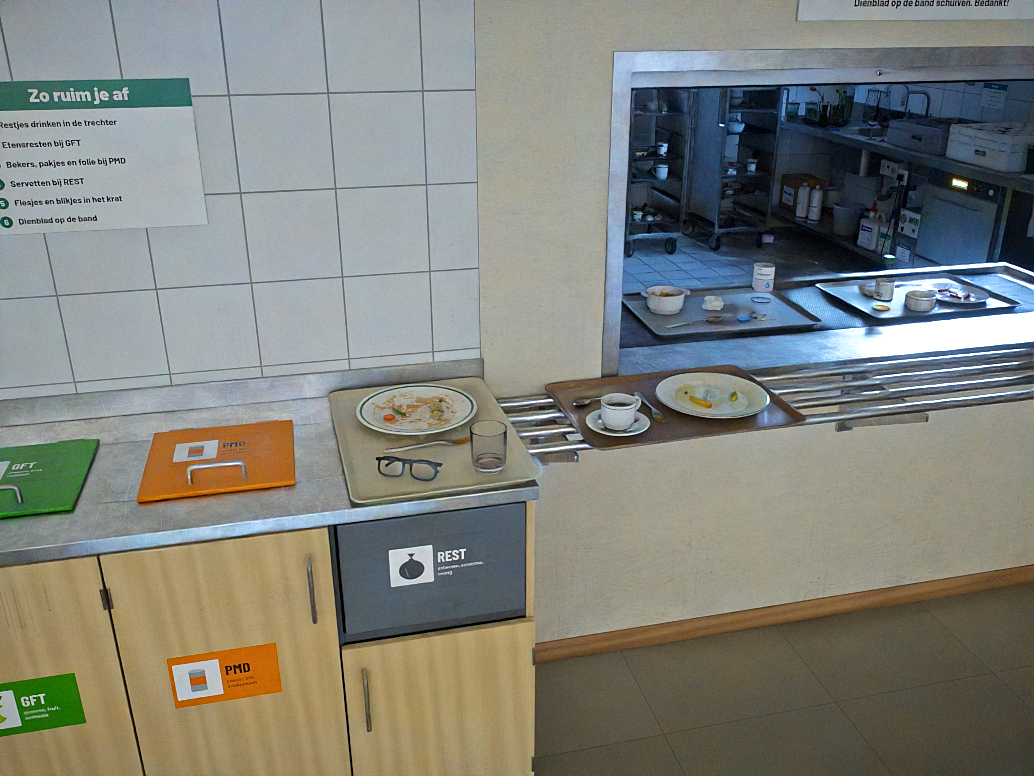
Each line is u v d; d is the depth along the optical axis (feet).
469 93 6.567
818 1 6.898
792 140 24.141
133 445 6.364
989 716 8.076
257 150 6.375
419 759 6.475
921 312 9.347
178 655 5.689
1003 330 8.890
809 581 9.162
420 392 7.058
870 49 7.141
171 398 6.848
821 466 8.638
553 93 6.712
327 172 6.543
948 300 9.524
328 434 6.527
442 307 7.136
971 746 7.754
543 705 8.194
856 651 8.871
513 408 7.392
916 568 9.447
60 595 5.348
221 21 6.018
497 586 6.089
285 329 6.907
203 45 6.045
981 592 9.747
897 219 18.841
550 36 6.553
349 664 6.021
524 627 6.248
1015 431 9.050
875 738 7.836
